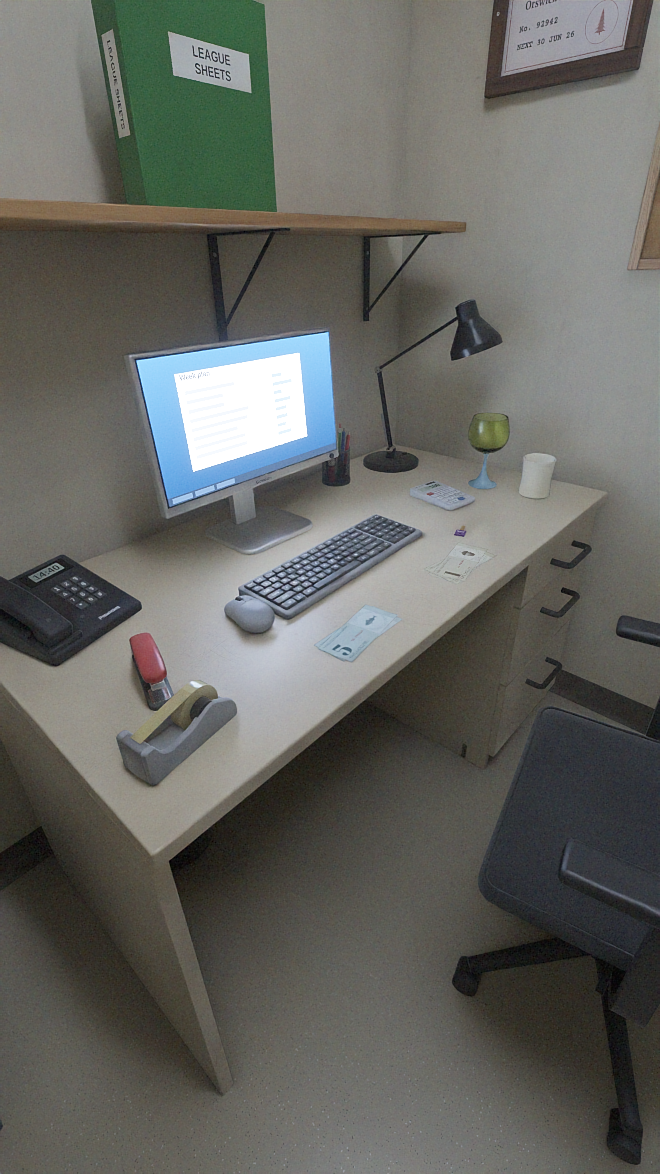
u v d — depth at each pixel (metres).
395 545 1.176
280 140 1.213
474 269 1.499
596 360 1.384
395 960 1.162
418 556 1.159
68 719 0.764
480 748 1.561
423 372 1.728
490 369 1.578
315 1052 1.030
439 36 1.338
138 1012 1.091
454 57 1.334
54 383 1.036
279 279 1.333
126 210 0.782
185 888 1.306
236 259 1.230
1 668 0.865
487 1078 0.992
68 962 1.172
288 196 1.275
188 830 0.615
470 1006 1.088
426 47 1.367
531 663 1.514
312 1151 0.916
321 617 0.969
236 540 1.217
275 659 0.869
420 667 1.598
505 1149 0.913
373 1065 1.012
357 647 0.889
